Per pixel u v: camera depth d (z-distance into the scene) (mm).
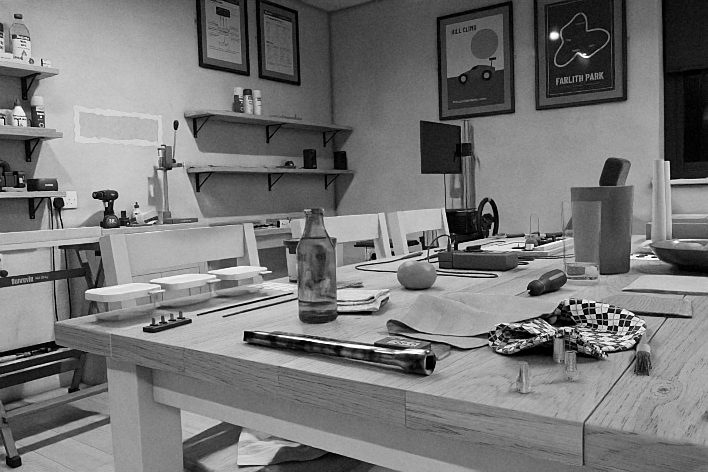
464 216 3726
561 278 983
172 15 3547
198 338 734
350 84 4705
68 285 3013
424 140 3638
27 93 2862
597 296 922
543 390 500
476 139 4119
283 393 602
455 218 3748
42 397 2839
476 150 4125
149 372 859
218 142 3854
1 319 2777
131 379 847
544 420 445
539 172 3879
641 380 515
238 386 641
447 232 2236
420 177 4399
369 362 603
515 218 3997
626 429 413
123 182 3297
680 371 535
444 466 586
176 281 953
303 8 4522
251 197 4101
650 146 3481
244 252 1407
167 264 1233
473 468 568
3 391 2768
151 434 862
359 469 1020
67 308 3041
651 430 408
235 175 3978
